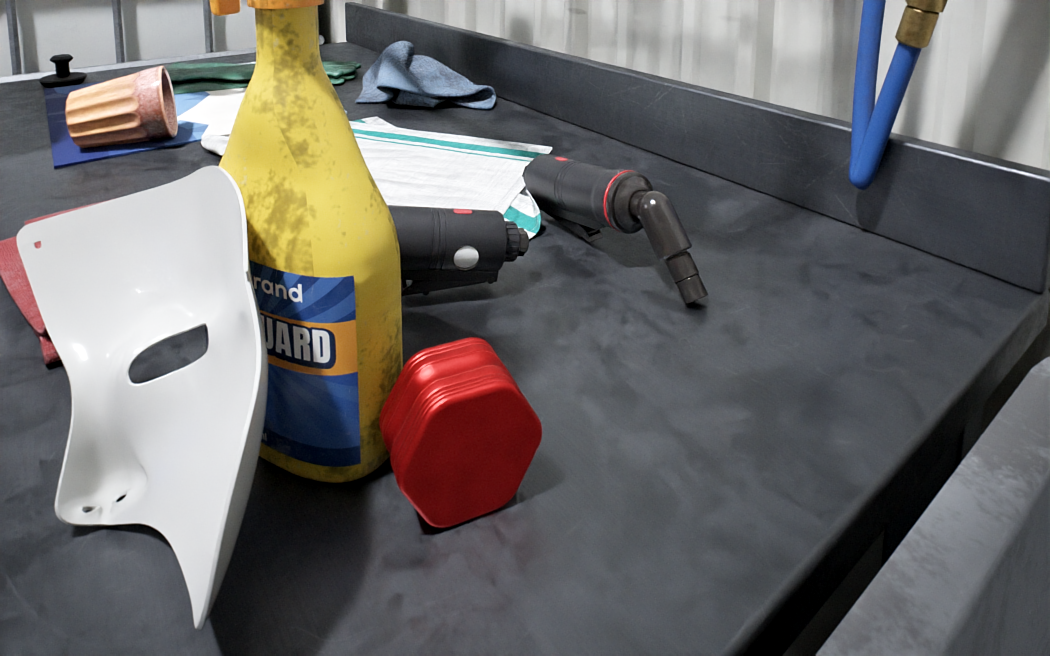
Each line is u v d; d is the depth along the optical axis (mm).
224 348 265
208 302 284
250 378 249
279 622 222
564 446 296
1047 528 281
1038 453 291
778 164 555
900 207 478
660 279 435
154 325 286
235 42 1343
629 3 773
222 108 823
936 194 457
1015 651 262
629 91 689
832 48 579
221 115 793
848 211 509
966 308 400
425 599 229
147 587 233
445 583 235
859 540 266
